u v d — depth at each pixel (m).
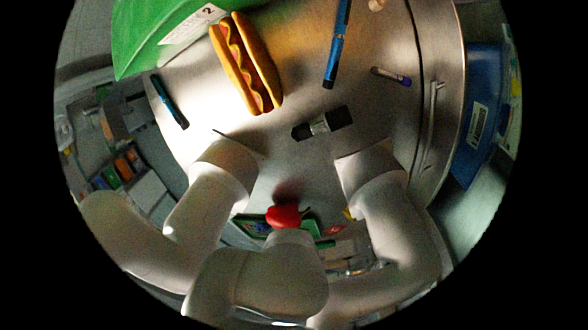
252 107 0.185
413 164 0.247
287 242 0.110
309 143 0.244
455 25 0.074
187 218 0.105
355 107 0.218
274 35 0.196
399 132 0.225
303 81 0.213
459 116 0.104
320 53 0.199
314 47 0.197
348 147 0.241
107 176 0.733
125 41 0.096
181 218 0.101
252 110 0.185
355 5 0.170
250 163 0.238
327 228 0.342
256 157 0.256
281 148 0.251
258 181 0.284
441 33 0.108
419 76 0.189
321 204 0.297
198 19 0.136
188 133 0.264
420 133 0.221
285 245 0.104
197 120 0.251
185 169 0.307
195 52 0.211
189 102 0.241
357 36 0.185
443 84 0.130
